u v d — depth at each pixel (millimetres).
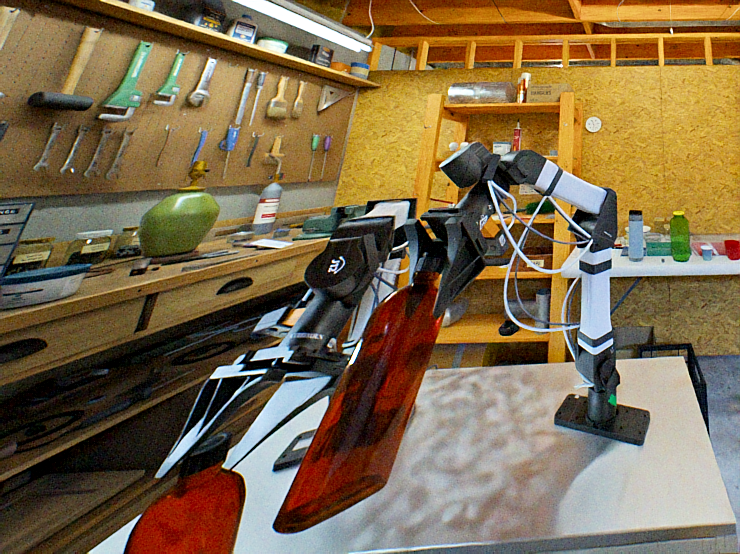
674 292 1924
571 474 494
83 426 834
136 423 1032
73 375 1033
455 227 392
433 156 1780
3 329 687
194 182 1189
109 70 1166
